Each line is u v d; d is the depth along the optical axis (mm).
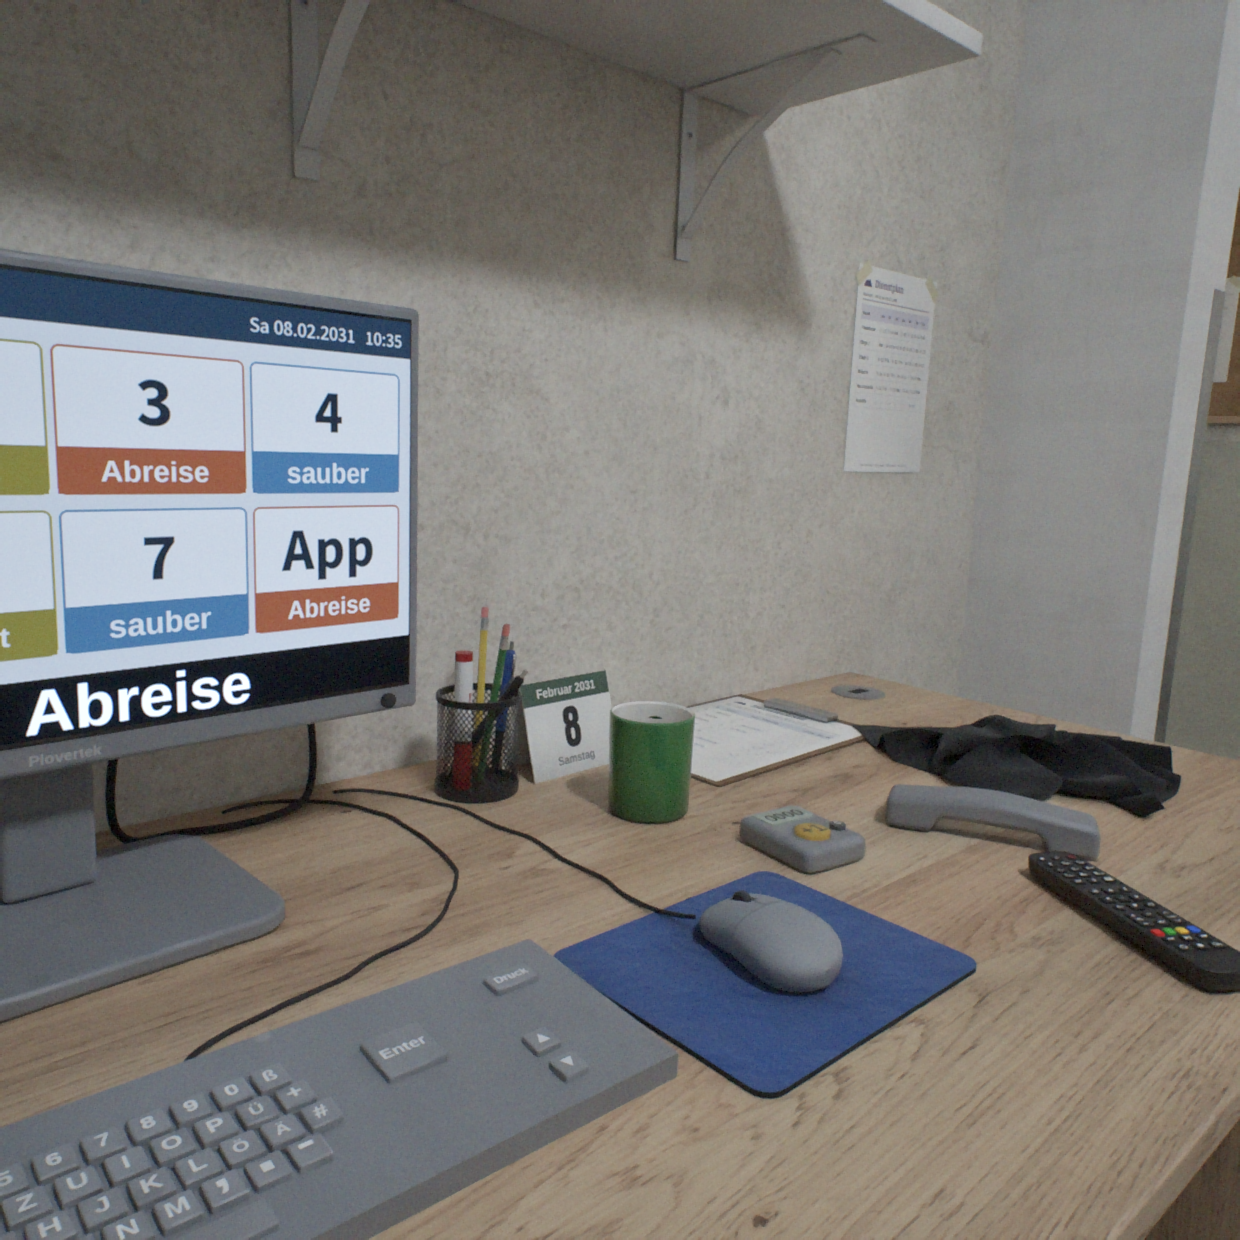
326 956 671
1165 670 1690
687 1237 448
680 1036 590
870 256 1479
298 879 784
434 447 1032
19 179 761
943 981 664
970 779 1059
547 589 1160
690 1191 475
